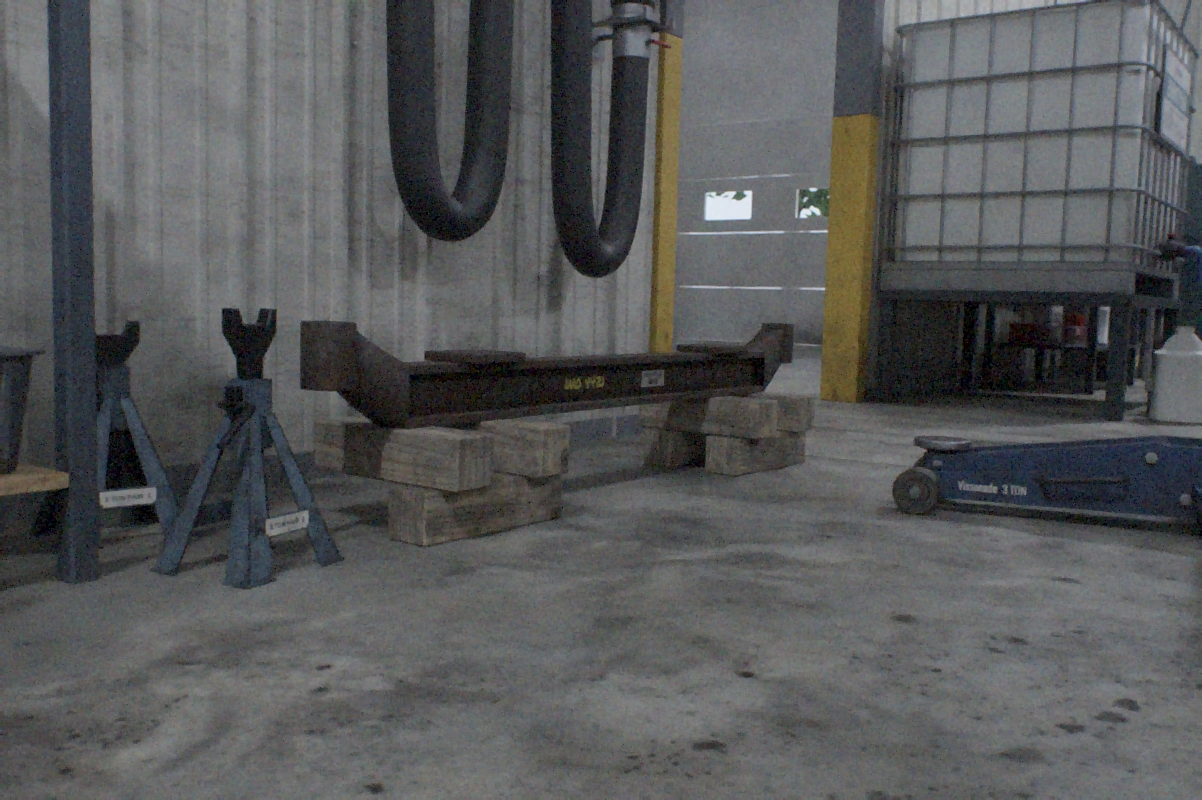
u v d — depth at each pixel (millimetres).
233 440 1543
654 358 2378
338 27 2297
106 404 1707
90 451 1454
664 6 3258
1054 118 4243
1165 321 5041
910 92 4543
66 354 1422
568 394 2190
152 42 1972
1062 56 4213
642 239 3285
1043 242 4293
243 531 1479
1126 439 2133
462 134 2634
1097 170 4163
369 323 2437
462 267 2669
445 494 1748
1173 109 4446
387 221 2462
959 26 4435
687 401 2628
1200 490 1885
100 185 1919
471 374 1957
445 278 2621
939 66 4492
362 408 1775
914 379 5224
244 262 2146
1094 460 2052
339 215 2333
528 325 2887
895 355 5004
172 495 1747
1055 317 6135
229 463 2154
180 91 2028
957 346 5645
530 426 1887
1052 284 4268
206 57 2063
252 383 1531
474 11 2400
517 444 1896
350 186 2369
